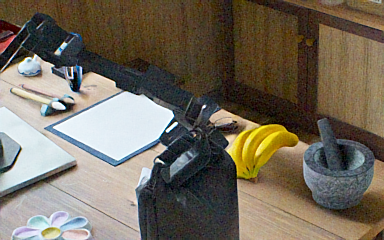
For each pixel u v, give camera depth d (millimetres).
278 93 3639
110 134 2255
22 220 1967
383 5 3181
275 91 3645
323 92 3477
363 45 3250
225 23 3654
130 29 3339
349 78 3361
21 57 2636
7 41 2715
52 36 1929
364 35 3220
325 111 3513
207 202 1693
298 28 3409
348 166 2026
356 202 1987
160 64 3531
